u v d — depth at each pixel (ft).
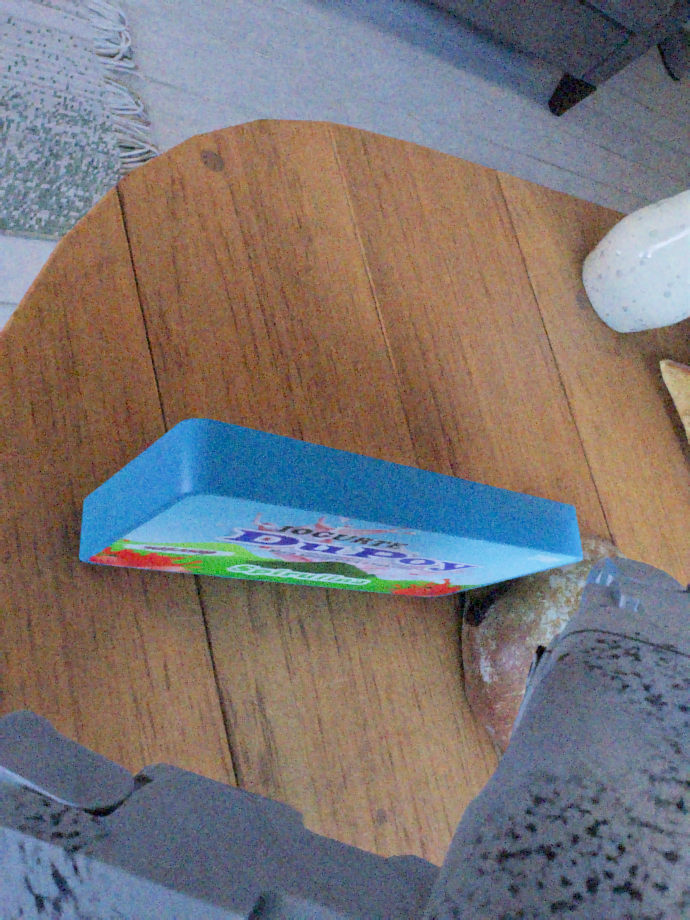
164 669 0.756
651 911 0.221
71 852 0.271
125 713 0.719
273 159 1.092
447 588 0.956
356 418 1.034
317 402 0.998
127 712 0.720
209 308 0.934
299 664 0.855
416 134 5.892
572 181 7.398
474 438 1.182
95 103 3.979
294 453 0.618
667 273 1.425
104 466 0.783
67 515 0.743
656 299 1.460
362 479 0.657
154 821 0.298
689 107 10.474
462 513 0.725
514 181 1.521
